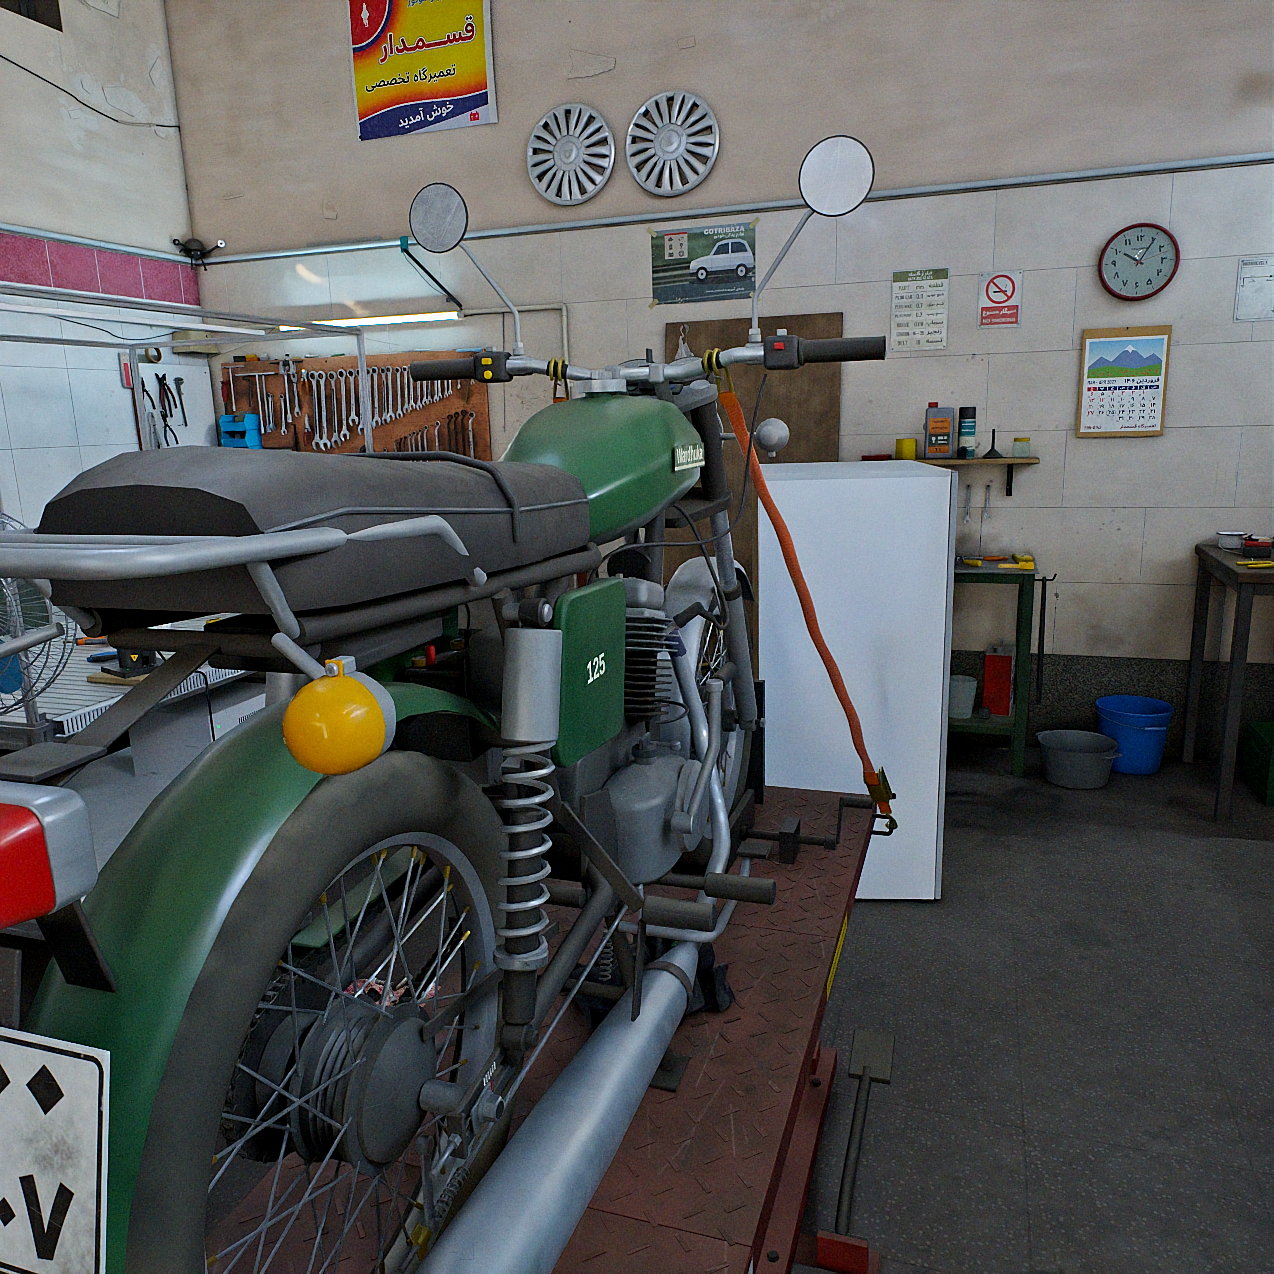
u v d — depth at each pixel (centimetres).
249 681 452.6
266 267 487.8
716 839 160.2
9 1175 53.2
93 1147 51.3
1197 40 350.6
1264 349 363.4
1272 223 354.3
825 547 270.0
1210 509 380.3
